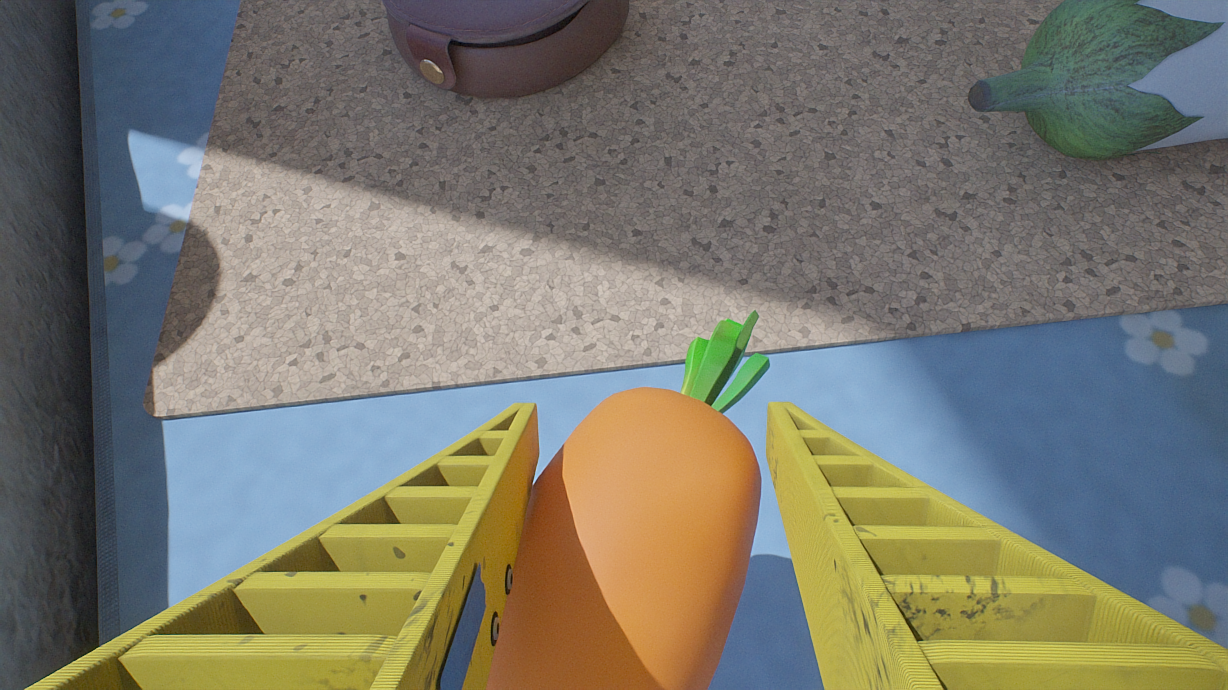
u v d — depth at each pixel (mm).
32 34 313
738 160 266
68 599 212
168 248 263
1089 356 223
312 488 216
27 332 237
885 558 89
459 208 262
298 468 219
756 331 231
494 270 248
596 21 280
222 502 215
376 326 240
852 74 284
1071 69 227
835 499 97
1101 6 223
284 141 283
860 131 269
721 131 273
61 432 235
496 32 261
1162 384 217
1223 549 194
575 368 228
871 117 272
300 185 271
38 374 234
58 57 328
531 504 130
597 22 281
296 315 243
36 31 317
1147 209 245
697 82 286
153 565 207
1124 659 66
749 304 236
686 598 118
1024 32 289
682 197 259
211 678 70
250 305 246
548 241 253
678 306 237
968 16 296
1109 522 199
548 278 245
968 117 270
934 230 246
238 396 230
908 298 234
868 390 221
